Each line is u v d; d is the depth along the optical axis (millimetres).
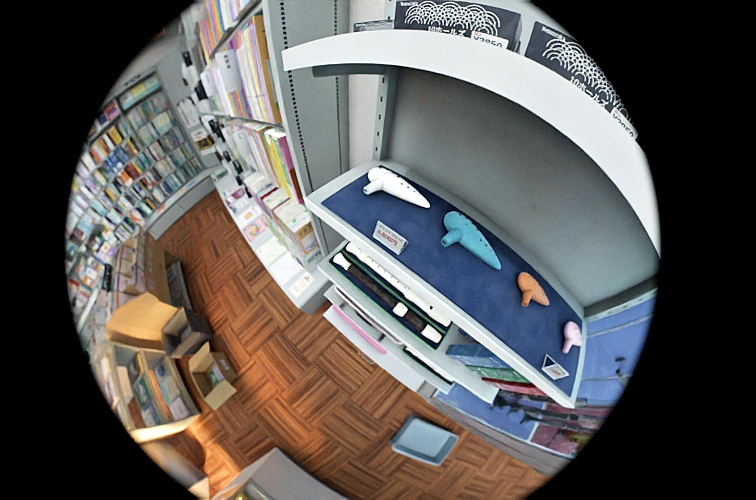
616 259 116
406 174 441
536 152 194
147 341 735
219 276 1605
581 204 163
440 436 865
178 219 2063
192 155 1881
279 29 146
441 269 285
